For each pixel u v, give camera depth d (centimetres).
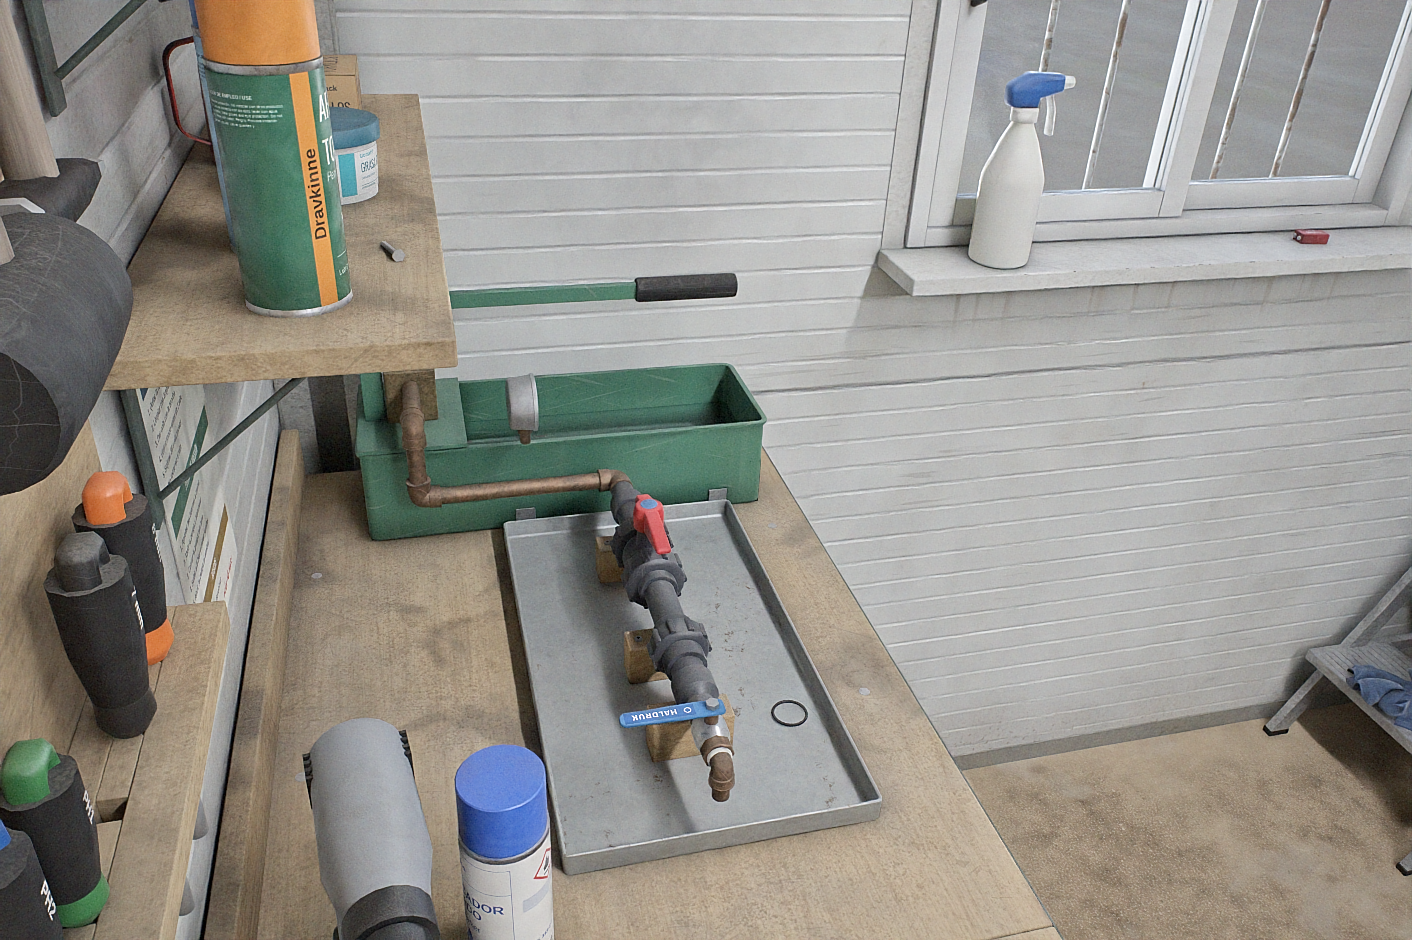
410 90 135.0
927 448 183.6
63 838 39.4
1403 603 229.6
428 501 127.0
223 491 102.3
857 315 167.3
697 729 95.7
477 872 76.9
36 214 37.1
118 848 45.3
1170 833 215.8
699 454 139.6
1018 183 150.4
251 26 60.0
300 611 121.9
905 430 180.6
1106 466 196.2
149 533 51.8
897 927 90.1
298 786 100.1
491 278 149.6
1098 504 200.2
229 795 90.0
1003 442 187.2
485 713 109.4
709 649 106.5
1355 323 194.5
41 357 30.4
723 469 141.7
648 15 138.0
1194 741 238.5
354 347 65.5
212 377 64.2
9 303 31.1
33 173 42.4
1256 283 184.2
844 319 167.1
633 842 95.9
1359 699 219.7
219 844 85.7
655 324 159.4
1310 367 196.9
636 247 152.7
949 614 204.5
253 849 88.2
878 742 108.4
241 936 80.8
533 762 77.5
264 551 119.6
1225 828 217.6
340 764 71.6
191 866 78.7
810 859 95.6
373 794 69.3
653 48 140.0
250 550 114.8
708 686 99.7
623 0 136.2
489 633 120.1
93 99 71.8
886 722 110.9
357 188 88.8
